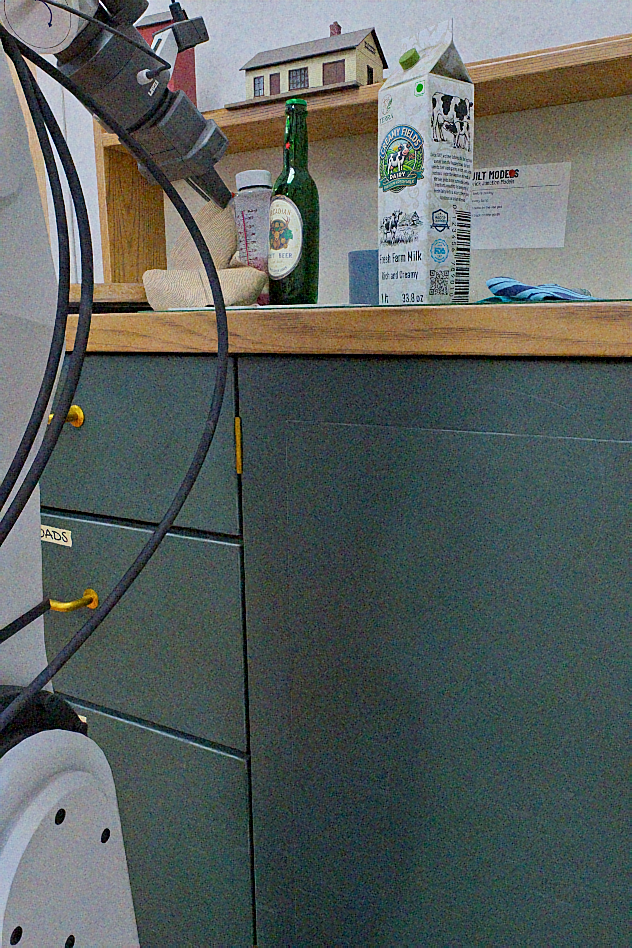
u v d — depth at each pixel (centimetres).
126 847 82.7
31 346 29.7
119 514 73.3
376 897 66.3
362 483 59.0
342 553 61.2
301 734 67.0
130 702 77.8
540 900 58.4
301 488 61.9
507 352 49.9
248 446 64.1
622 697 52.1
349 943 68.9
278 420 62.1
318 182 111.1
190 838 77.3
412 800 62.5
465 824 60.4
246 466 64.6
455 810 60.6
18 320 28.3
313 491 61.4
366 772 64.2
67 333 69.5
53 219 141.0
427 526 57.0
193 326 62.2
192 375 65.6
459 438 54.4
